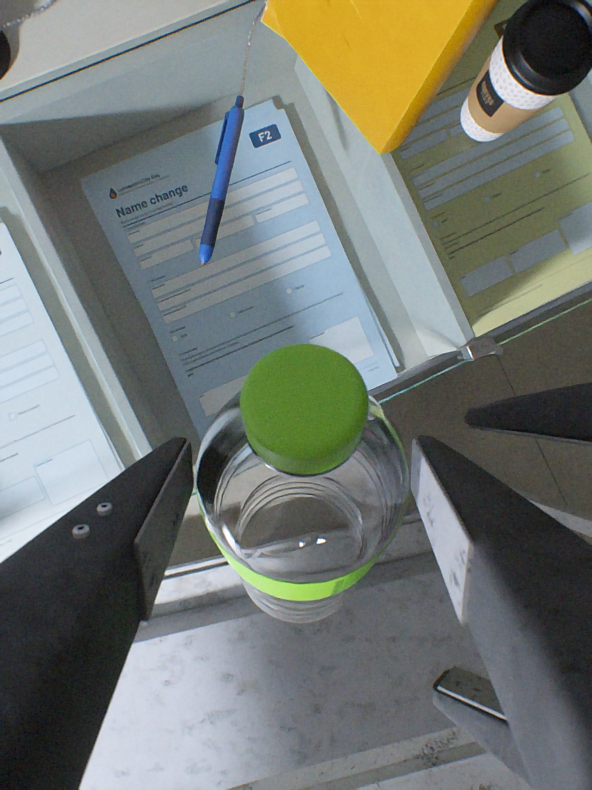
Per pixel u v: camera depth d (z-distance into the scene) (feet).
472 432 4.458
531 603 0.293
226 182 1.442
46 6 1.431
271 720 3.217
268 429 0.384
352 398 0.394
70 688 0.263
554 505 3.291
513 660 0.290
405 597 3.307
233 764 3.192
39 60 1.436
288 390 0.398
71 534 0.365
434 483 0.443
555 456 4.522
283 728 3.223
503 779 1.398
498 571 0.324
